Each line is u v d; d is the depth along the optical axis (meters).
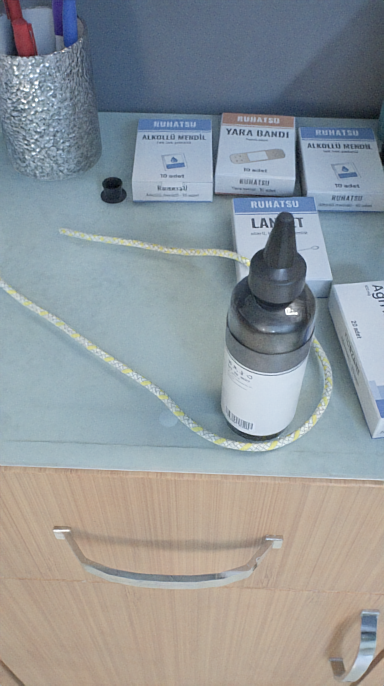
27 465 0.373
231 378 0.340
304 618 0.567
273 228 0.274
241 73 0.591
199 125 0.541
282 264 0.282
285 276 0.285
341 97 0.605
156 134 0.533
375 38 0.561
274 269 0.285
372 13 0.544
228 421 0.376
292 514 0.399
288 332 0.298
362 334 0.398
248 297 0.304
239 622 0.585
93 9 0.551
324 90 0.601
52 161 0.510
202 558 0.464
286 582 0.497
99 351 0.412
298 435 0.375
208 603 0.545
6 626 0.629
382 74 0.586
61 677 0.803
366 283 0.425
